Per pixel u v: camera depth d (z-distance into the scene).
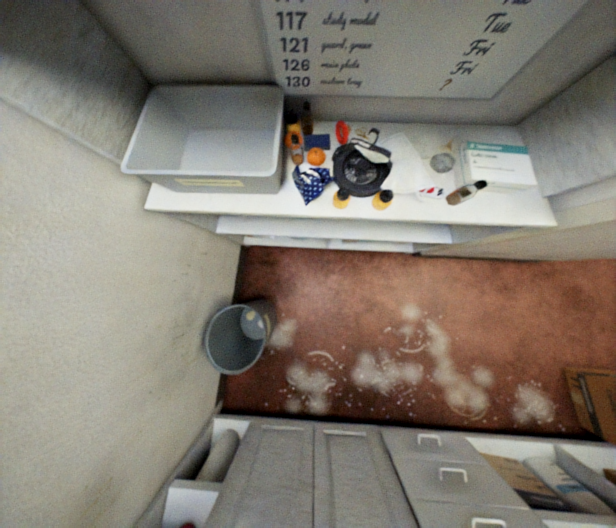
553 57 0.446
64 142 0.390
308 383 1.168
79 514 0.442
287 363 1.201
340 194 0.505
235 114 0.592
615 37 0.405
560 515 0.671
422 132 0.638
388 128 0.645
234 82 0.544
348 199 0.525
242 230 0.956
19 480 0.348
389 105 0.592
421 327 1.250
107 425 0.496
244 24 0.415
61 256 0.392
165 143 0.550
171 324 0.707
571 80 0.494
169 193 0.584
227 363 0.909
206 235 0.909
